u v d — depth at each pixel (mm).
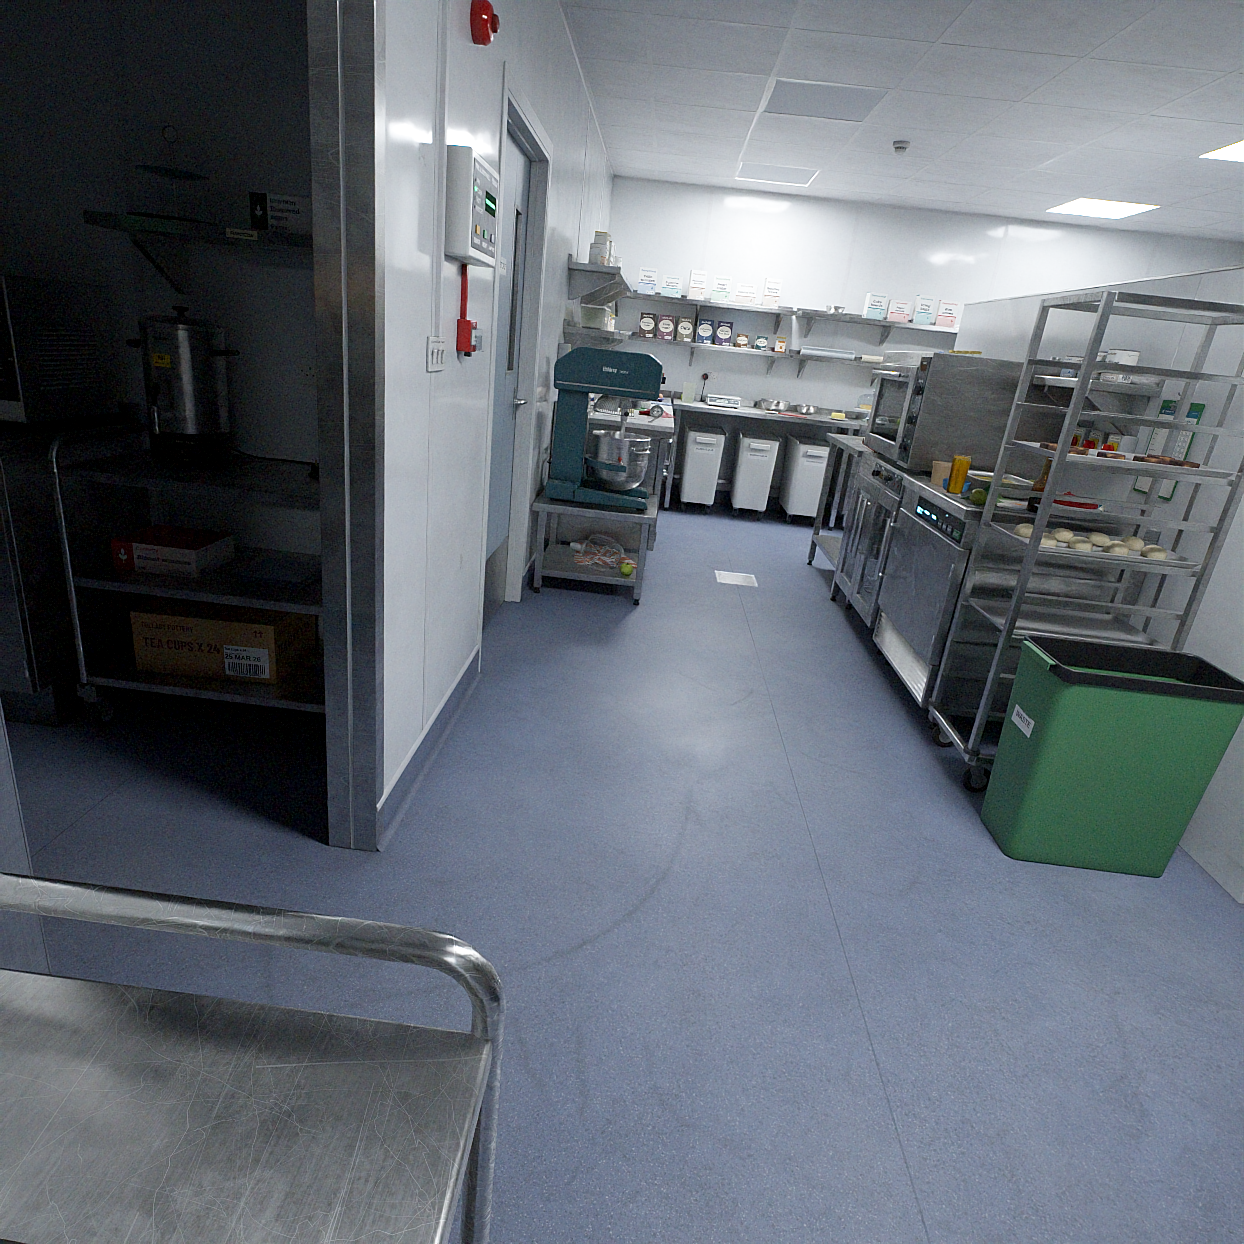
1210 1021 1766
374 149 1462
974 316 4623
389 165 1551
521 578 3947
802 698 3218
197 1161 463
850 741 2895
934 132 4277
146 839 1967
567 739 2683
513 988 1646
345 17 1393
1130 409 2890
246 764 2332
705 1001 1667
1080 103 3605
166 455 2312
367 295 1551
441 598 2386
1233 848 2242
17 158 2373
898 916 1993
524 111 2690
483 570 2944
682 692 3148
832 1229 1255
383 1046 549
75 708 2477
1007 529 2634
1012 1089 1540
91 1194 440
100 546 2499
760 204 6324
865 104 3957
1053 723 2118
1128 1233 1299
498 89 2330
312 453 2624
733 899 1988
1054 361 2450
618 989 1673
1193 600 2332
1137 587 2785
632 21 3246
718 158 5387
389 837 2074
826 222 6337
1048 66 3232
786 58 3461
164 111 2303
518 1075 1455
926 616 3016
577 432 4008
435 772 2399
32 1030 532
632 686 3152
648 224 6428
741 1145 1372
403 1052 546
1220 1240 1304
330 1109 501
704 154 5320
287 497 2109
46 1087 495
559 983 1671
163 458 2318
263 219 2192
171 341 2204
